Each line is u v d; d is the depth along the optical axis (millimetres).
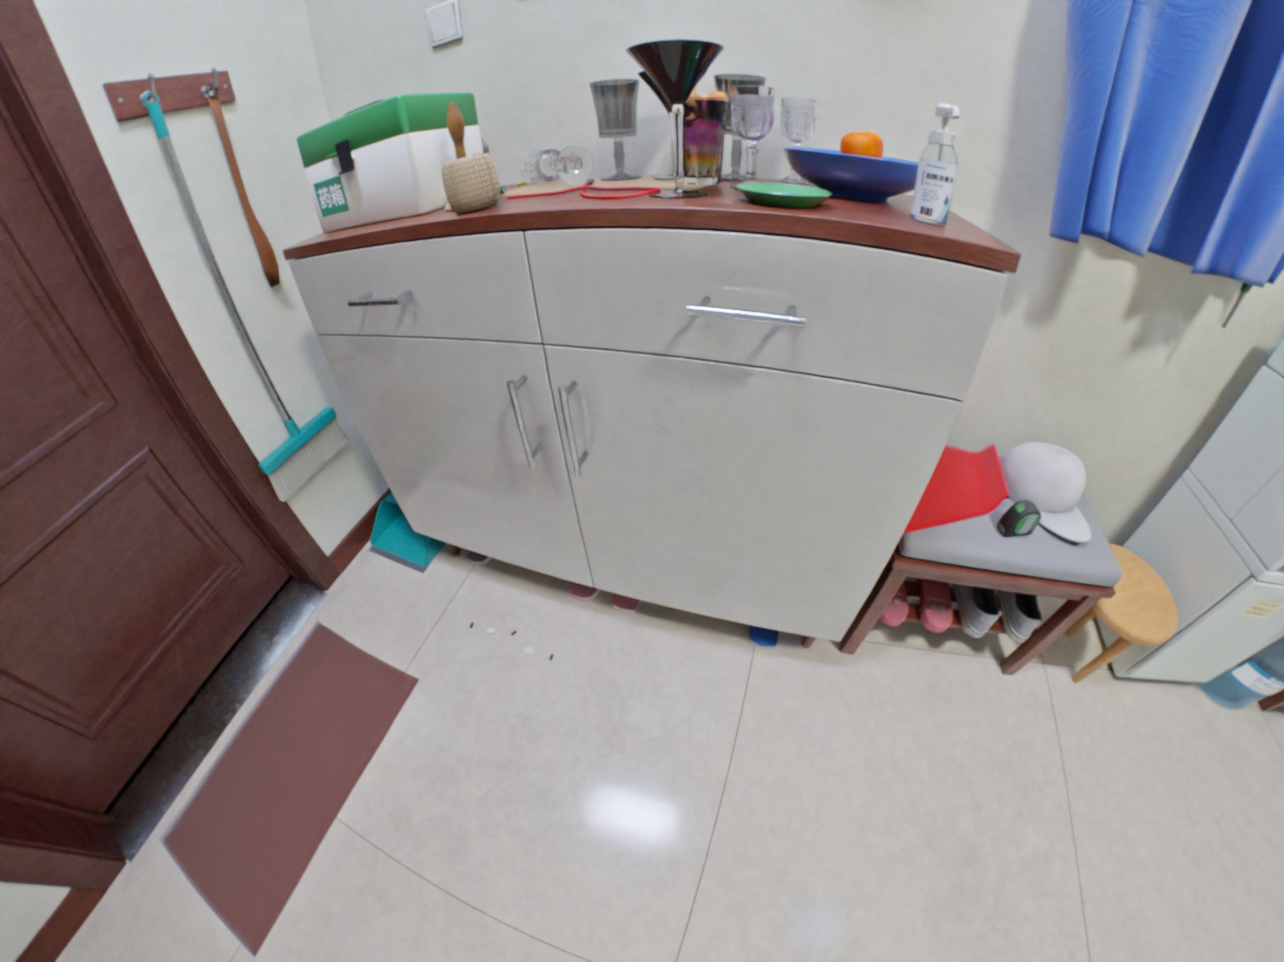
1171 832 446
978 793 638
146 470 702
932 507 719
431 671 951
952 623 823
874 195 492
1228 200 343
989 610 794
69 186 373
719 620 1045
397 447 874
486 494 866
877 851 600
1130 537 793
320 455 1035
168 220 557
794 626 829
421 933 510
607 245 471
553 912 563
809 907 543
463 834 668
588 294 519
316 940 464
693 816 701
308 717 824
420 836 655
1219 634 517
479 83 715
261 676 892
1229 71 271
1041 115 460
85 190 395
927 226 383
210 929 427
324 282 638
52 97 302
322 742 781
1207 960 276
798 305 447
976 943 429
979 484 748
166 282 590
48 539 491
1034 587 623
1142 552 740
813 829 655
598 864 635
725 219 414
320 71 743
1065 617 655
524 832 679
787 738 806
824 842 632
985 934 436
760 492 634
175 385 652
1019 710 750
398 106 480
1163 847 433
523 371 629
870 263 392
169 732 719
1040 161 505
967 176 576
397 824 668
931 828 610
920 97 526
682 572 821
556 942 521
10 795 354
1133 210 407
